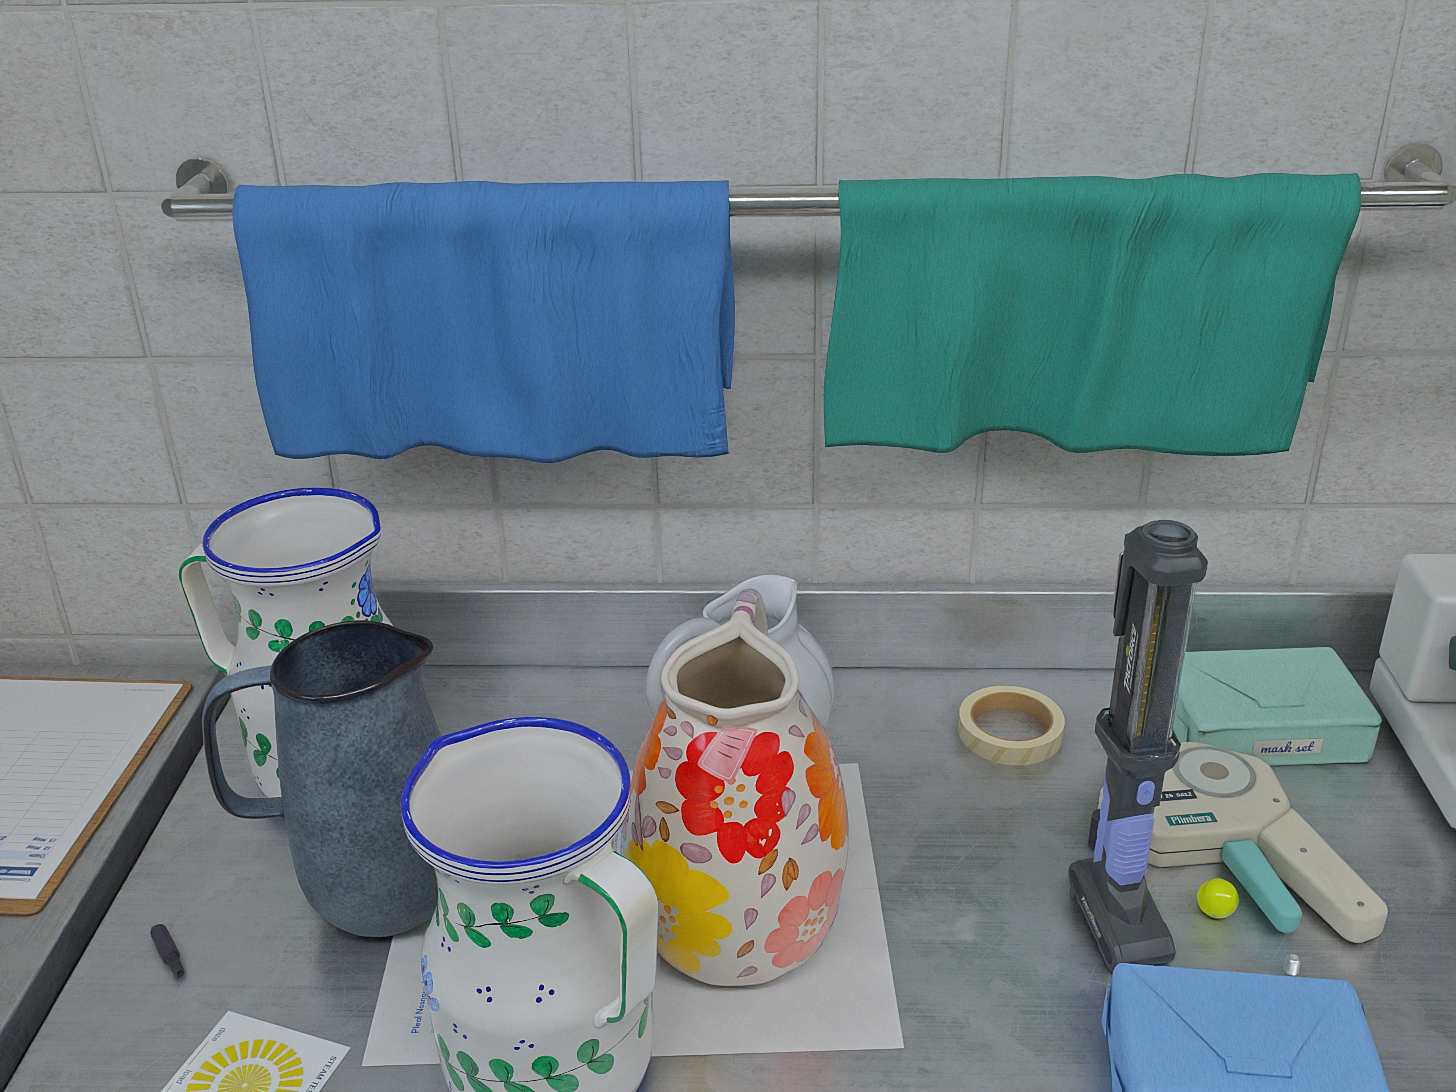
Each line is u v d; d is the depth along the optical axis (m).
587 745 0.927
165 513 1.395
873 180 1.126
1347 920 1.084
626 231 1.130
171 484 1.378
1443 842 1.191
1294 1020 0.956
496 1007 0.882
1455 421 1.292
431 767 0.908
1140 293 1.149
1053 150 1.186
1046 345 1.184
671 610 1.401
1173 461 1.323
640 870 0.852
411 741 1.040
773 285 1.254
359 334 1.177
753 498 1.360
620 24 1.150
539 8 1.146
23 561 1.429
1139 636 0.976
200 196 1.150
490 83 1.177
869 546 1.381
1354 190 1.100
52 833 1.231
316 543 1.238
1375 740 1.267
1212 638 1.391
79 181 1.232
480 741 0.932
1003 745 1.285
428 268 1.156
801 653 1.239
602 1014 0.898
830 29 1.145
